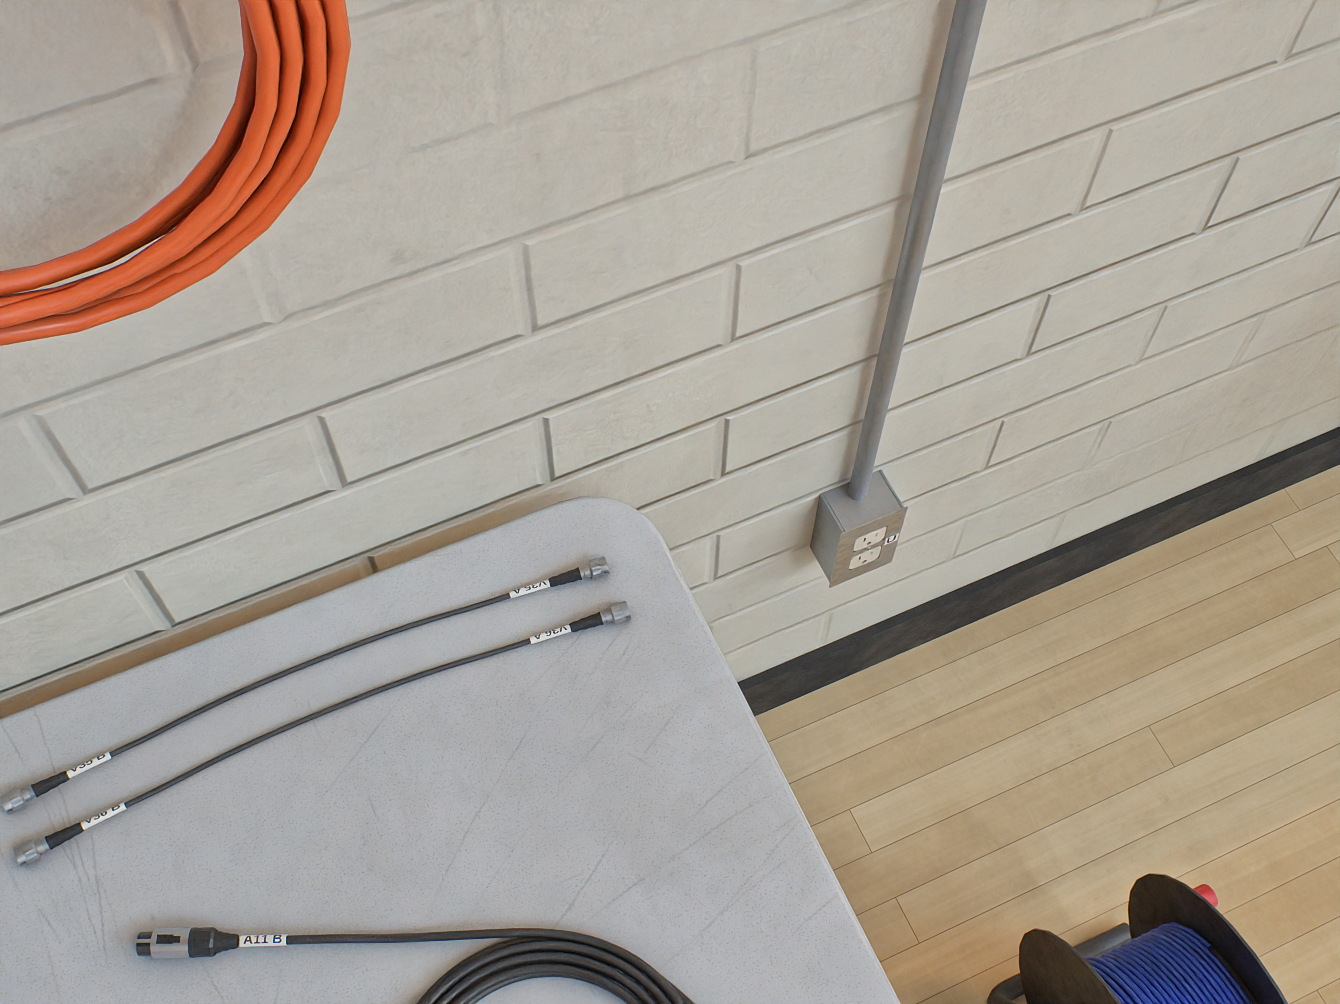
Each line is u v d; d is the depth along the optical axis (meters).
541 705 1.106
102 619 1.109
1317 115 1.263
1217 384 1.664
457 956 1.020
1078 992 1.484
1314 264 1.510
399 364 1.010
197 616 1.162
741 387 1.228
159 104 0.753
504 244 0.954
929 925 1.764
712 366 1.182
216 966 1.016
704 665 1.122
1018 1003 1.723
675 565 1.163
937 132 1.018
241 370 0.946
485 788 1.076
